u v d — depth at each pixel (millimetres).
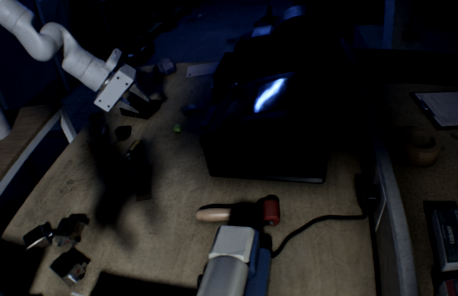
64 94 3363
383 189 472
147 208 644
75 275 504
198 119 893
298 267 495
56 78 3207
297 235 546
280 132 565
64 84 3332
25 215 662
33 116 1038
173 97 1021
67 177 760
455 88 1013
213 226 588
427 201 646
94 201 678
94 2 3716
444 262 464
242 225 581
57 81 3228
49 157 2411
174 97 1020
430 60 1433
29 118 1032
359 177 635
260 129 572
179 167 737
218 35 4219
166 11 4576
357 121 734
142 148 817
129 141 851
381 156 525
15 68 2589
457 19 4196
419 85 1054
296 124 546
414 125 872
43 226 629
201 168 724
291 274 486
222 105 697
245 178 661
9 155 851
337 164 676
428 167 728
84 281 512
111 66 674
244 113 610
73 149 859
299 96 693
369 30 3818
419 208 635
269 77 705
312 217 573
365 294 434
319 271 482
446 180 682
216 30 4422
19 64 2636
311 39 854
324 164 588
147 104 949
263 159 616
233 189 659
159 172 732
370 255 488
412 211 633
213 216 579
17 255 564
